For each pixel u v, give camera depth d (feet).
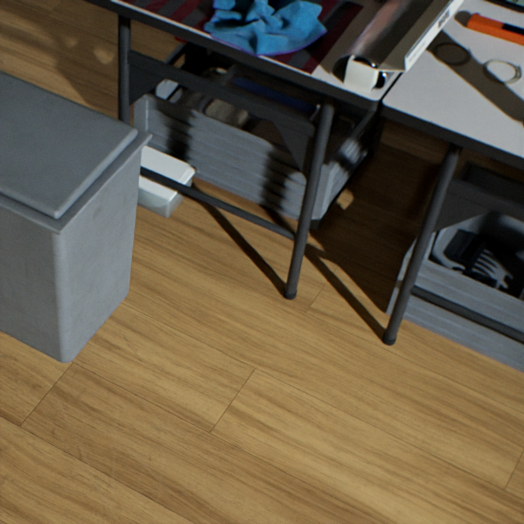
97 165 6.910
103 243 7.476
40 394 7.950
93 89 10.040
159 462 7.596
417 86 6.242
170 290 8.554
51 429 7.765
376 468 7.564
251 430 7.756
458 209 6.911
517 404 7.889
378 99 6.175
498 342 7.940
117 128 7.122
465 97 6.182
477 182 8.427
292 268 8.194
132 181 7.381
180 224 8.990
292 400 7.914
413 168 9.392
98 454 7.637
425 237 7.200
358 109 9.233
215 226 8.975
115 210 7.368
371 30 6.265
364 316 8.391
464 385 7.993
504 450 7.651
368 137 9.110
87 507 7.381
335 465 7.579
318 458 7.614
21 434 7.740
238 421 7.803
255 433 7.741
